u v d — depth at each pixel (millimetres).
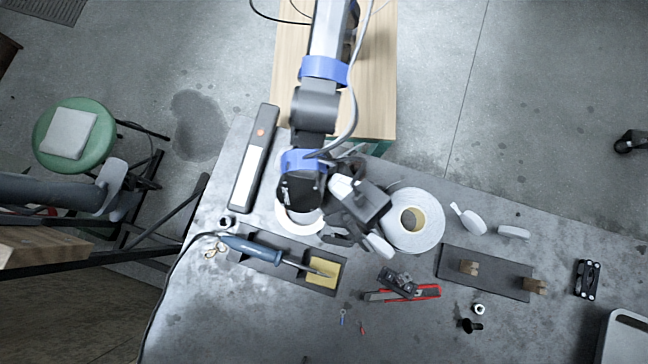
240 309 591
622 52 1613
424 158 1515
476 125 1545
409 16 1674
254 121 666
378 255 607
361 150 1527
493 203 624
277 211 609
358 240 493
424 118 1556
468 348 571
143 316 1071
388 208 339
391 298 583
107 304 1070
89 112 1104
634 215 1447
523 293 578
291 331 581
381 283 586
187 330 584
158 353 577
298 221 622
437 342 574
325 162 353
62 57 1652
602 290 589
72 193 845
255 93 1595
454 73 1603
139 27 1683
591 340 572
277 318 586
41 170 1529
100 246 1452
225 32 1669
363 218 327
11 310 851
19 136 1566
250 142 625
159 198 1493
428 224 568
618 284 590
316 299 592
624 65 1599
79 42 1669
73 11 1702
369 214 327
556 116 1549
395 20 807
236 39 1659
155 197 1495
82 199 888
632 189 1471
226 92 1599
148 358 575
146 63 1639
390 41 795
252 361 572
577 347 570
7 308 854
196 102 1590
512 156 1511
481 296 589
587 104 1559
